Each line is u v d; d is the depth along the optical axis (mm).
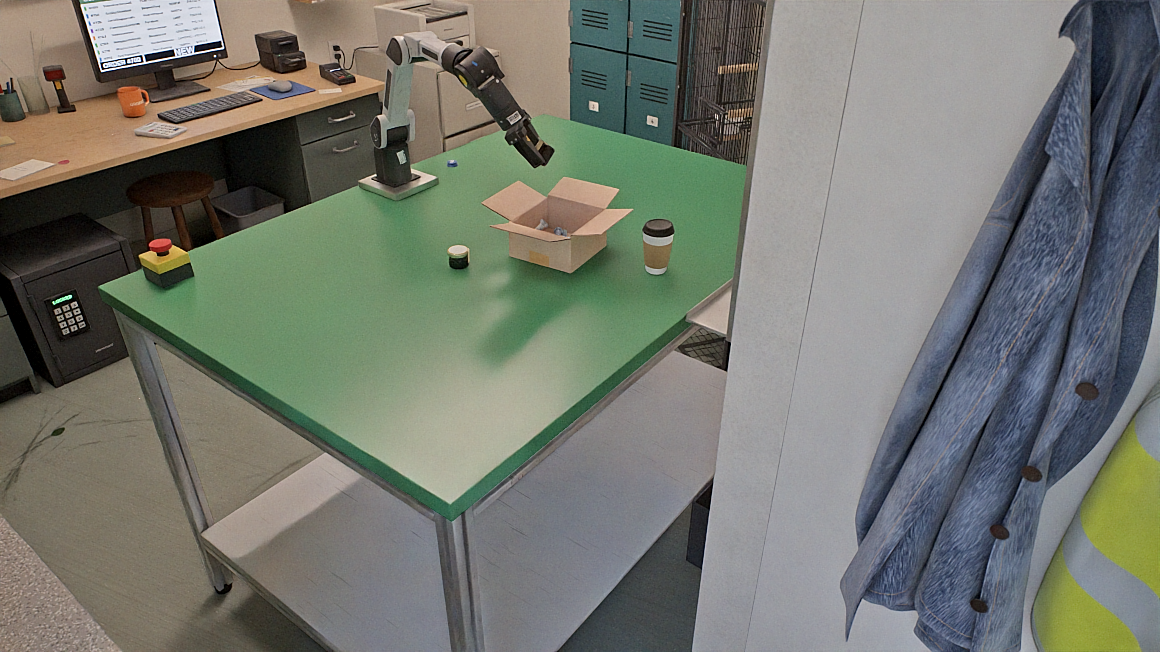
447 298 1598
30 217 3147
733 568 1332
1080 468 896
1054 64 751
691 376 2540
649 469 2179
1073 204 674
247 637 1993
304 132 3263
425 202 1987
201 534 1967
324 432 1270
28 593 1005
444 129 3951
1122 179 665
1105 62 673
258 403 1408
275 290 1617
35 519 2314
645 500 2081
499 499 2078
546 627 1754
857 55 859
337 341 1465
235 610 2059
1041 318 712
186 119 2992
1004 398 770
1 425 2662
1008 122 796
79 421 2684
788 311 1051
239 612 2054
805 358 1066
